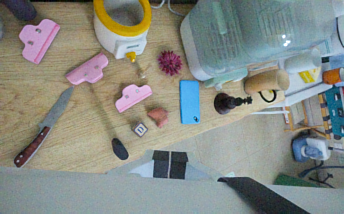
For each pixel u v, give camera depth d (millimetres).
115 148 336
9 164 360
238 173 1734
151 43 509
